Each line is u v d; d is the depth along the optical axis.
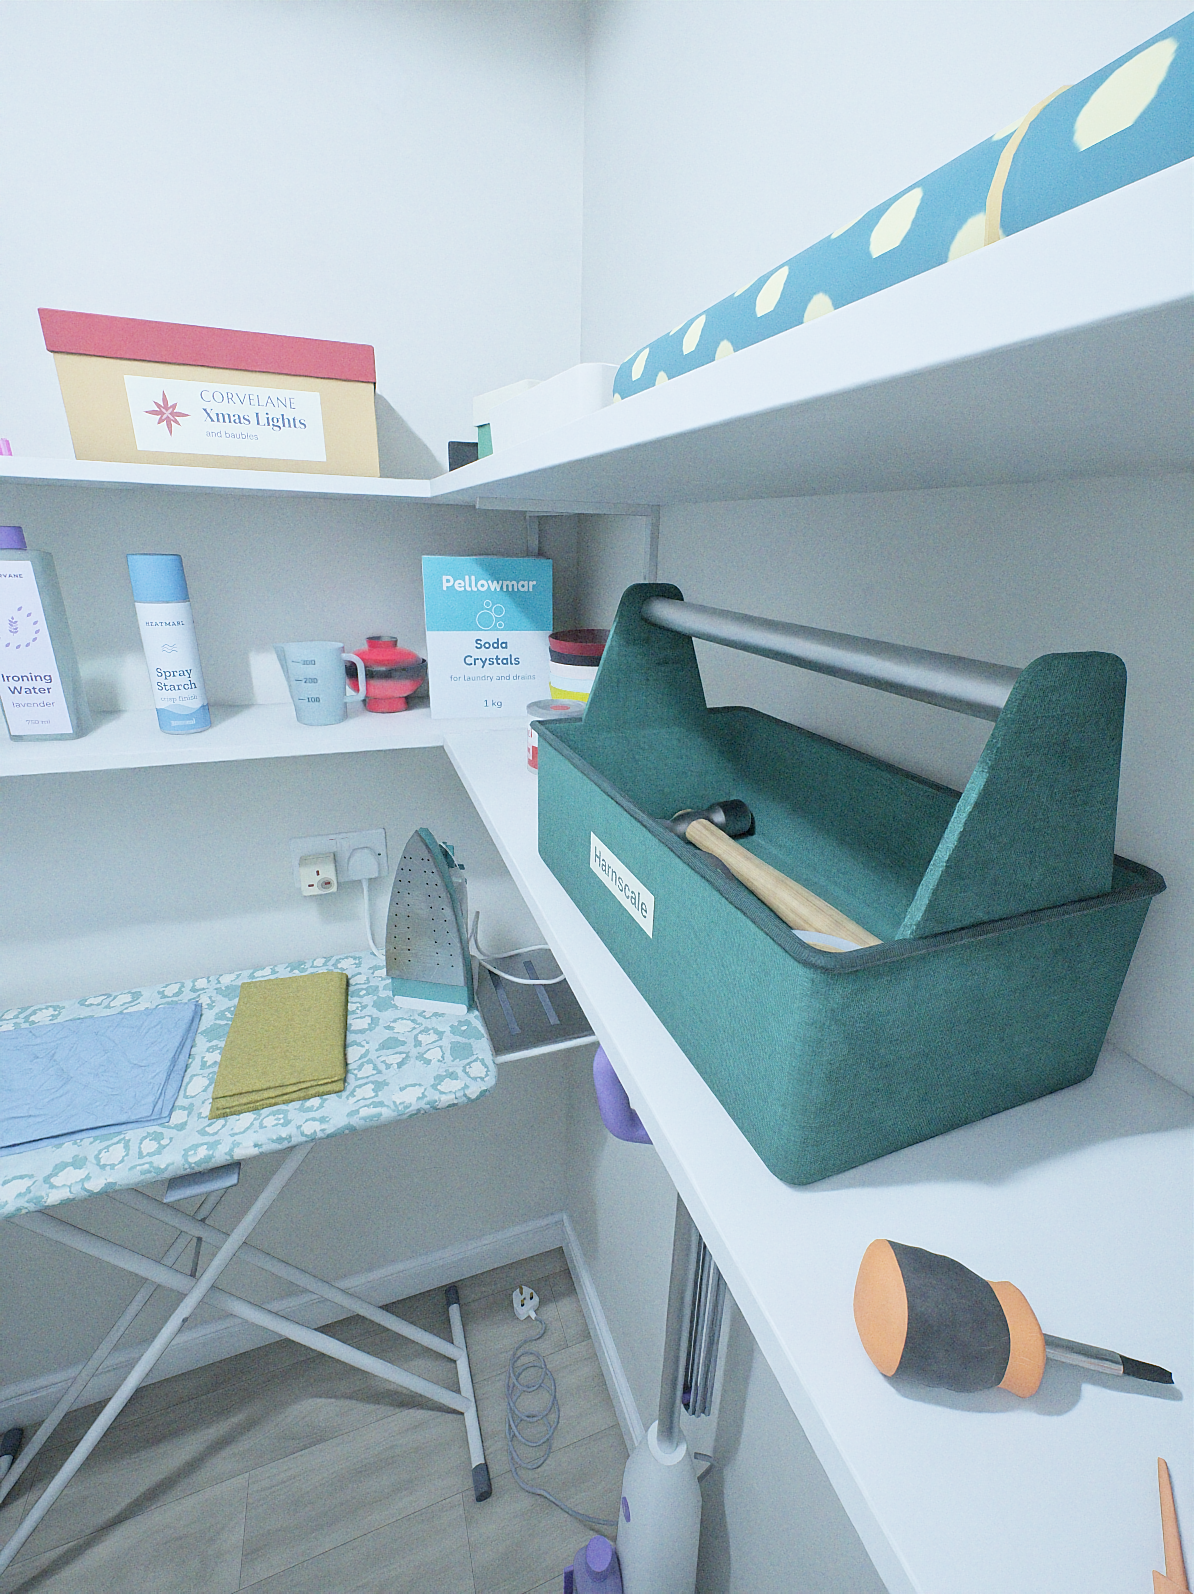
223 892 1.098
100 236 0.805
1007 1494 0.198
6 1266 1.183
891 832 0.454
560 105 0.912
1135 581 0.345
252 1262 1.129
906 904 0.448
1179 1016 0.345
